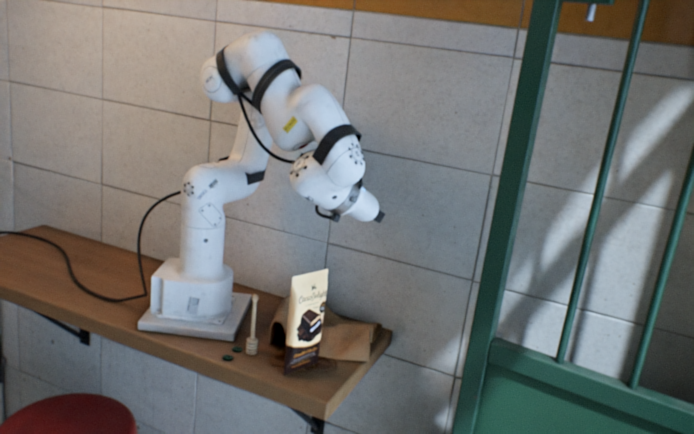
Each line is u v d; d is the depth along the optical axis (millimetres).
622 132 1005
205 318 1152
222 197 1128
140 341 1116
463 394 1020
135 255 1468
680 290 1020
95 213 1522
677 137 975
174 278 1140
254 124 1169
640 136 996
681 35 943
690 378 1042
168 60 1338
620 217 1034
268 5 1214
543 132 1055
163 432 1589
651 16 954
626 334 1069
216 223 1131
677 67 954
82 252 1448
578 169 1045
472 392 1011
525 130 890
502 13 1041
